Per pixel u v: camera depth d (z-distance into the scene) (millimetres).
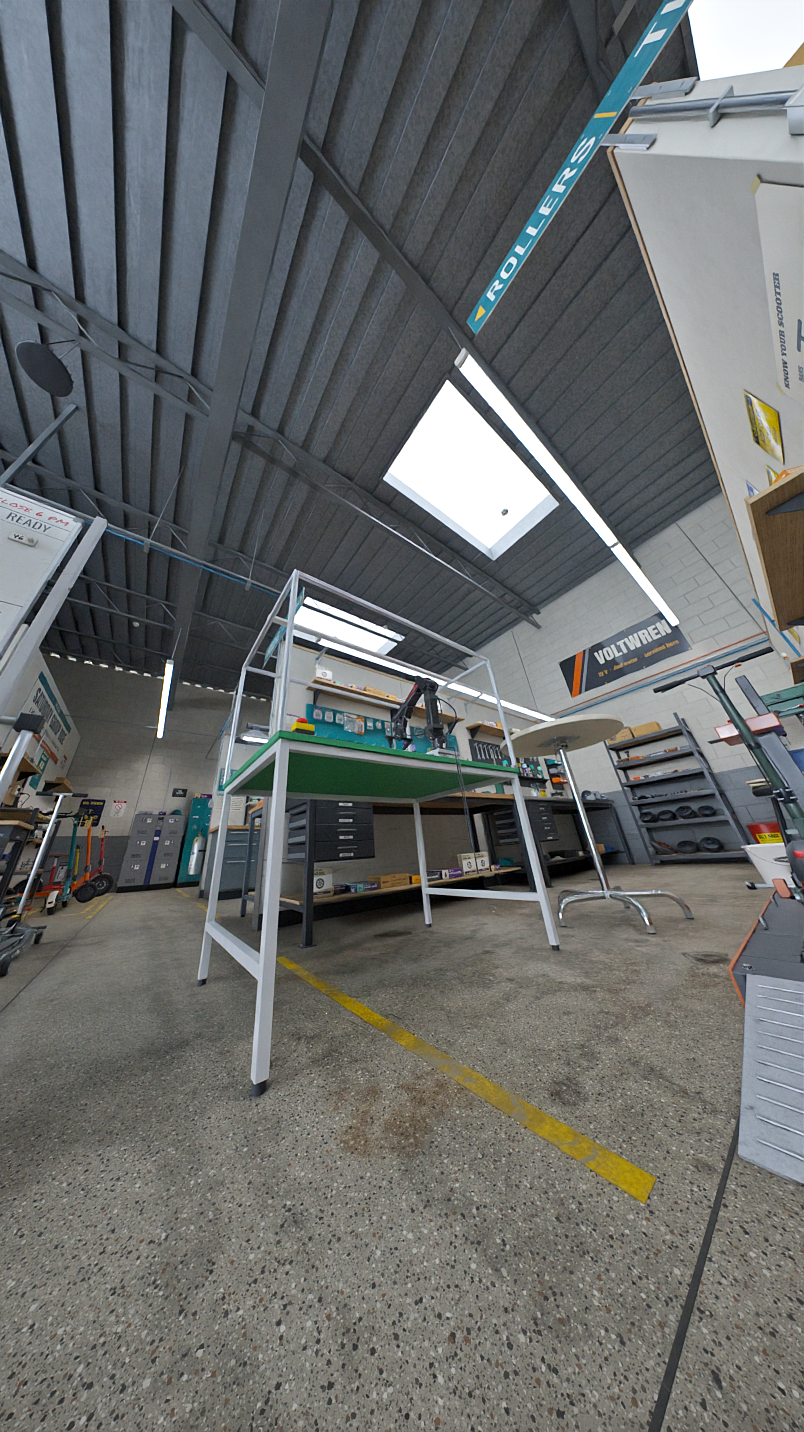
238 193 2149
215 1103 581
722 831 3750
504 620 6781
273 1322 293
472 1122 506
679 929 1391
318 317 2745
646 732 4301
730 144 654
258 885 2195
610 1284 302
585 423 3611
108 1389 257
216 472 3068
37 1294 320
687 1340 263
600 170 2152
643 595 5027
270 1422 238
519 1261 326
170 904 3648
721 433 1521
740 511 1962
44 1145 503
